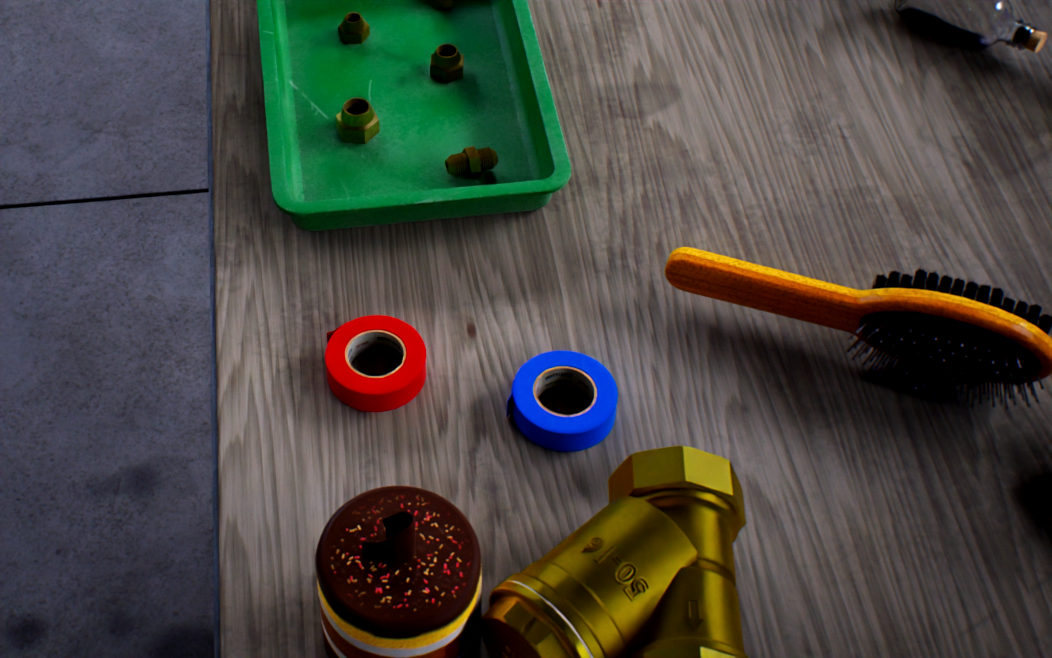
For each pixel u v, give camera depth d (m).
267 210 1.123
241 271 1.084
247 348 1.038
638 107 1.179
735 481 0.893
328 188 1.129
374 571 0.836
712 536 0.861
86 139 2.344
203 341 2.071
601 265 1.074
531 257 1.082
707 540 0.857
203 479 1.925
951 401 0.988
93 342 2.079
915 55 1.204
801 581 0.907
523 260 1.080
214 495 0.964
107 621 1.802
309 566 0.926
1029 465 0.955
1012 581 0.904
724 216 1.100
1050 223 1.084
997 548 0.918
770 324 1.034
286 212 1.076
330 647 0.872
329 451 0.980
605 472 0.961
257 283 1.076
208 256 2.173
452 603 0.822
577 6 1.262
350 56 1.226
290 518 0.948
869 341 1.004
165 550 1.860
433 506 0.861
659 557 0.843
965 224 1.086
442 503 0.862
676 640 0.813
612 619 0.822
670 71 1.204
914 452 0.963
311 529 0.943
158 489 1.918
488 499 0.952
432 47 1.229
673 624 0.824
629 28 1.241
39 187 2.279
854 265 1.065
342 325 1.024
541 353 1.025
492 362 1.022
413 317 1.050
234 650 0.892
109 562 1.853
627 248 1.084
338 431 0.990
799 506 0.940
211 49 1.247
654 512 0.859
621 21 1.247
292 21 1.258
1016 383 0.948
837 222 1.092
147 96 2.403
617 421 0.986
